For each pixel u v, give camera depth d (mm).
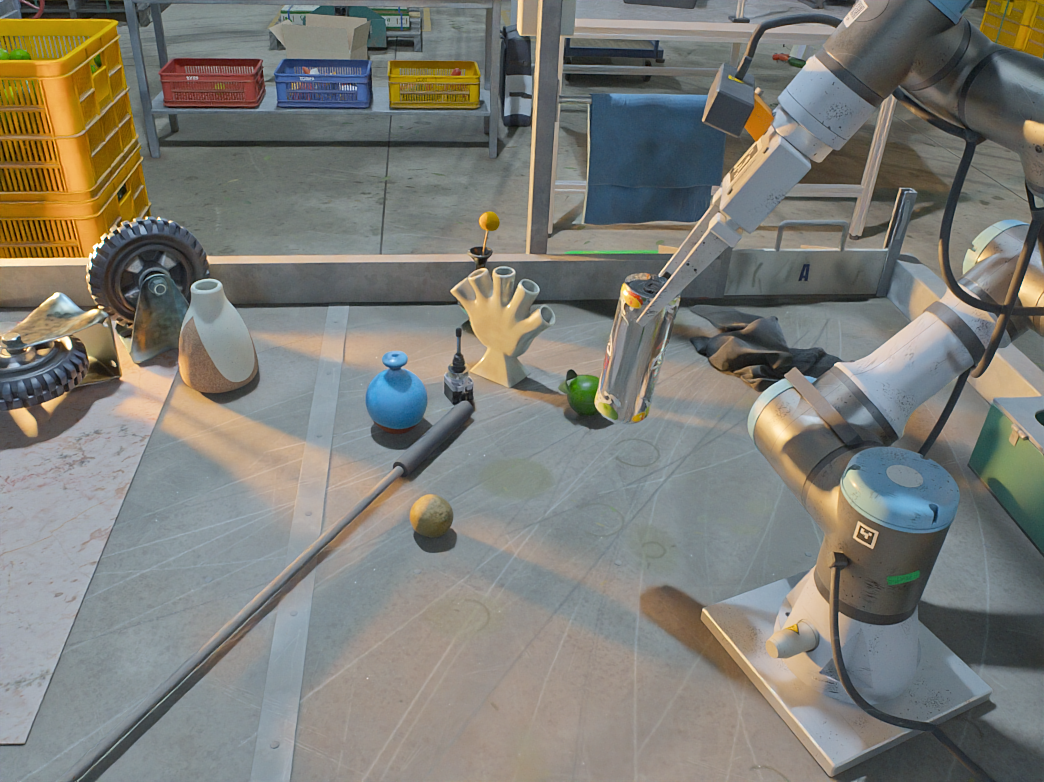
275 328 1312
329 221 3444
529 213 1379
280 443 1077
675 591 896
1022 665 829
